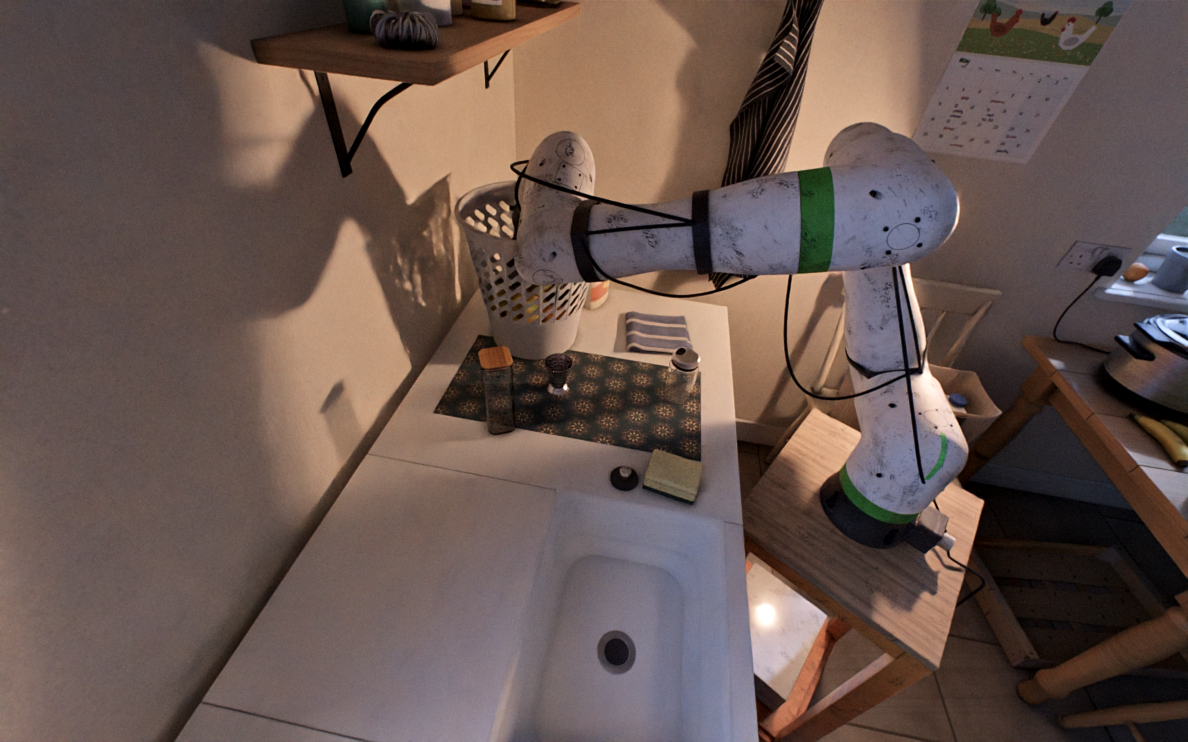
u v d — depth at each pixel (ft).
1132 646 3.667
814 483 3.036
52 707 1.373
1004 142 3.969
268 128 1.777
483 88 3.670
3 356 1.138
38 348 1.202
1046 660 4.669
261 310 1.887
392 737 1.746
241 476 1.927
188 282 1.567
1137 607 5.330
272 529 2.158
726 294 5.338
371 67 1.628
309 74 1.929
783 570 2.708
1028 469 6.241
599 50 4.040
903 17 3.582
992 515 6.134
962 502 3.013
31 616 1.284
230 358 1.780
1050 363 4.553
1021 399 5.089
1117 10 3.356
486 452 2.737
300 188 1.983
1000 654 4.867
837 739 4.225
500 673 1.923
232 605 1.995
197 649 1.853
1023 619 5.152
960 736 4.311
